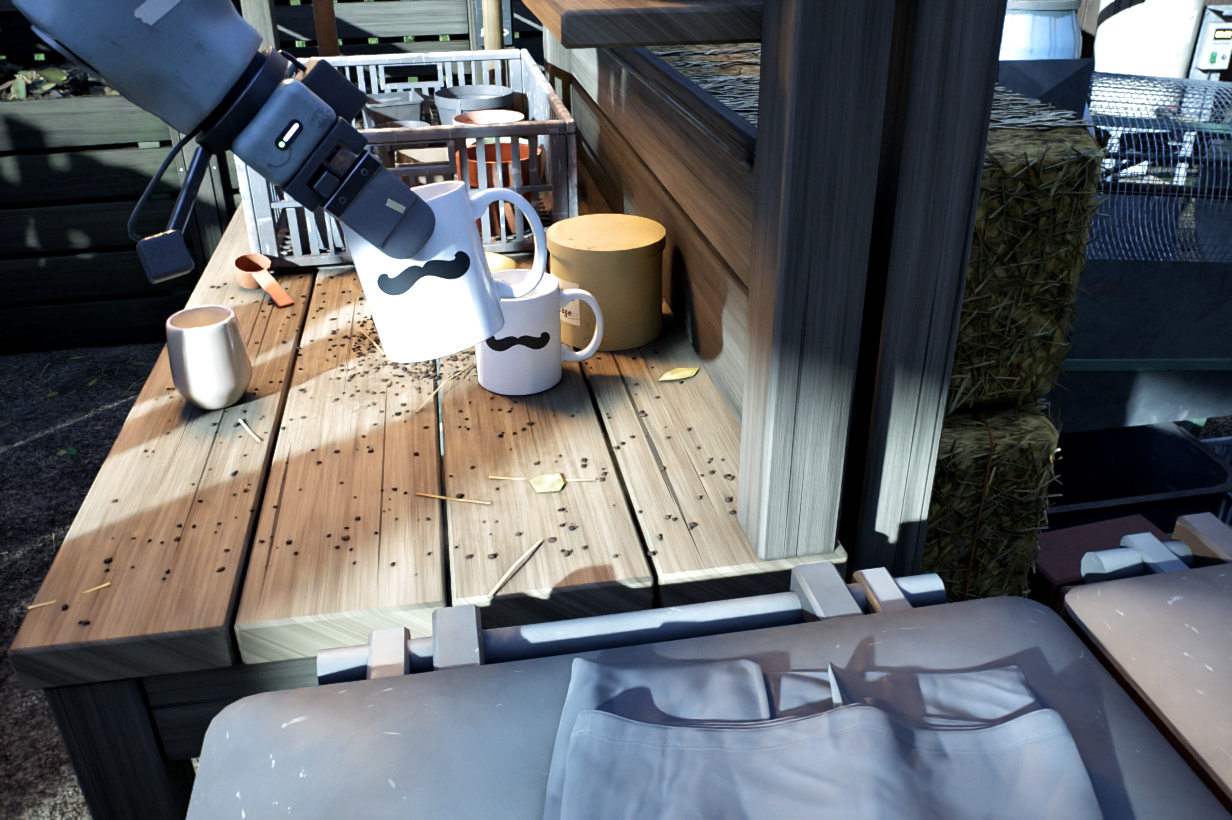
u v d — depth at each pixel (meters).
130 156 2.910
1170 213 2.034
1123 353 1.703
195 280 3.111
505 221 1.309
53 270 3.015
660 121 1.081
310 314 1.126
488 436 0.878
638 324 1.031
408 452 0.855
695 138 0.941
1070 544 1.478
